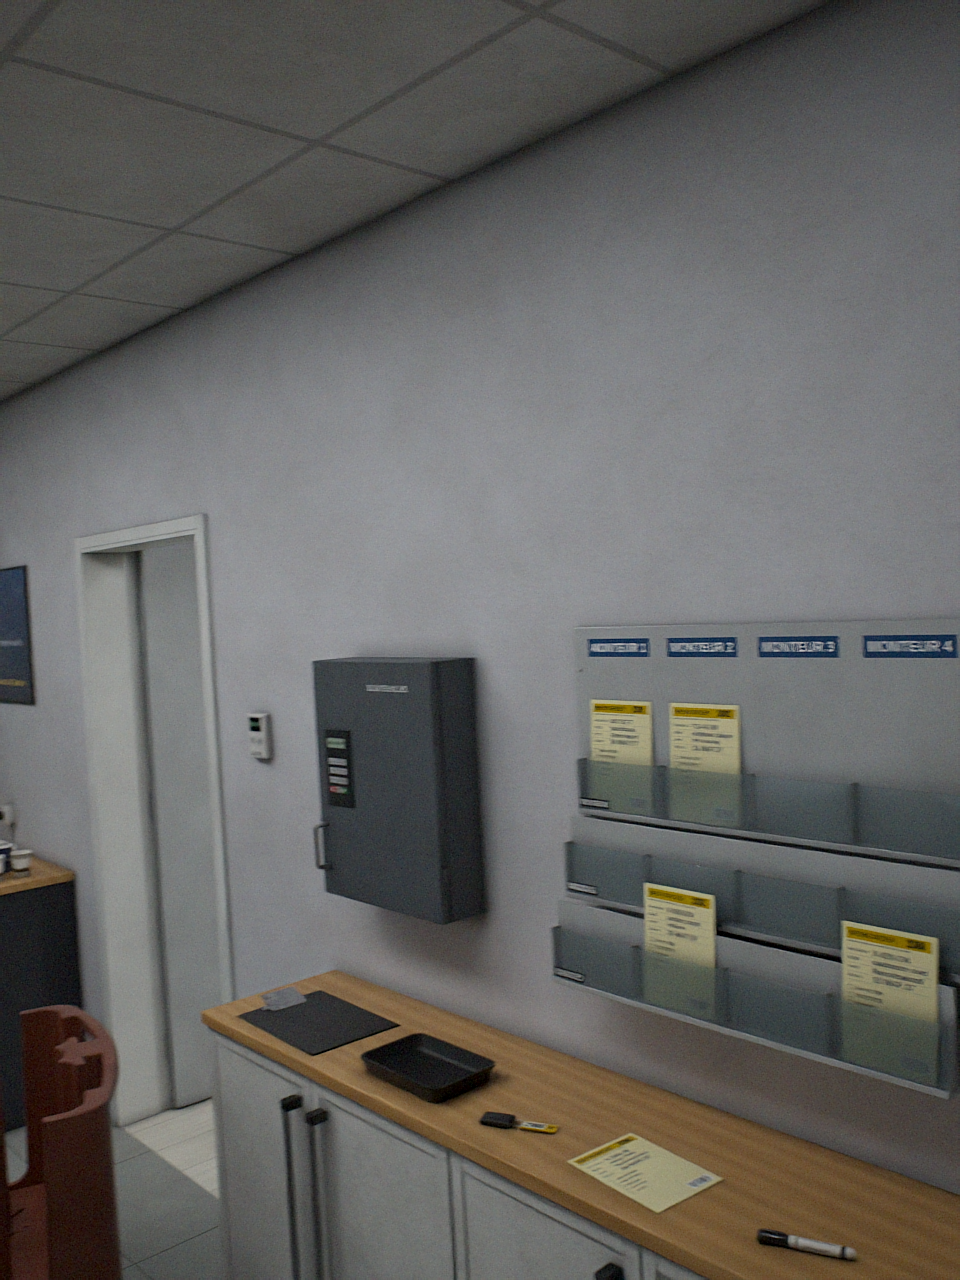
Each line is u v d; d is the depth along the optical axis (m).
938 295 1.608
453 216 2.375
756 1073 1.924
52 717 4.216
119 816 3.984
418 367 2.491
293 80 1.876
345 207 2.494
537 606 2.257
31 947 4.034
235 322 3.061
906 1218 1.604
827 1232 1.582
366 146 2.166
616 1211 1.670
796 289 1.779
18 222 2.468
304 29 1.710
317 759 2.884
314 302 2.776
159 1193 3.496
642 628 2.042
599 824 2.079
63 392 3.964
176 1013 4.087
